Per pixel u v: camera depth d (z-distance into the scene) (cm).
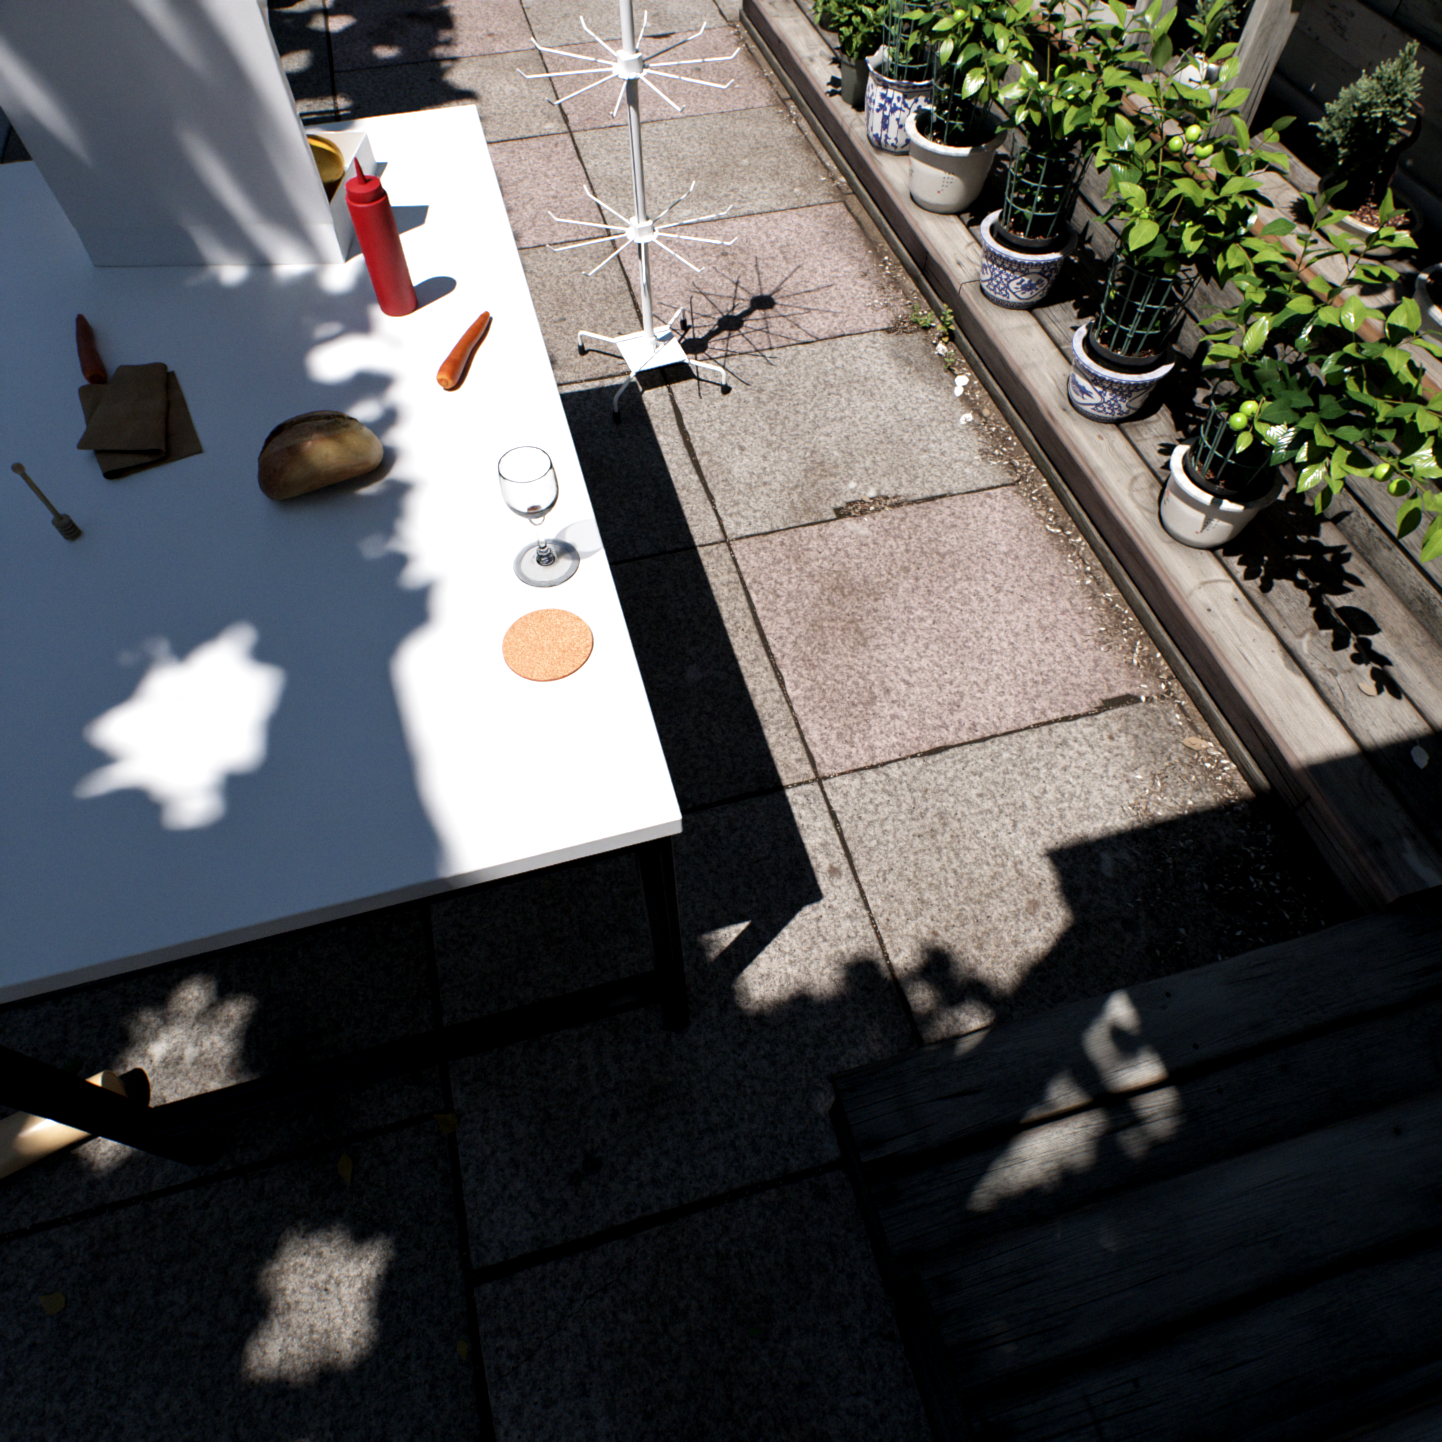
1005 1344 108.1
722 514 224.3
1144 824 179.8
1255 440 169.3
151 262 144.0
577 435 239.3
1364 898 163.5
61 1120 115.3
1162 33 174.7
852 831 178.7
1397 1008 160.9
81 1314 135.9
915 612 208.1
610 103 335.3
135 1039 157.1
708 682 197.5
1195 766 187.0
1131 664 200.5
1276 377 162.0
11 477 119.1
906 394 248.7
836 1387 131.6
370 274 133.2
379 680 102.2
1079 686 197.3
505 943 166.4
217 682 101.9
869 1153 132.8
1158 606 200.8
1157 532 193.4
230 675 102.4
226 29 119.4
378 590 109.1
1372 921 152.0
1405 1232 114.5
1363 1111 136.2
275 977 162.9
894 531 221.6
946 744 189.6
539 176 308.0
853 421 242.7
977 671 199.4
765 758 187.4
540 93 339.1
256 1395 130.8
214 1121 130.9
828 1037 157.8
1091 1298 110.6
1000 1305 110.2
